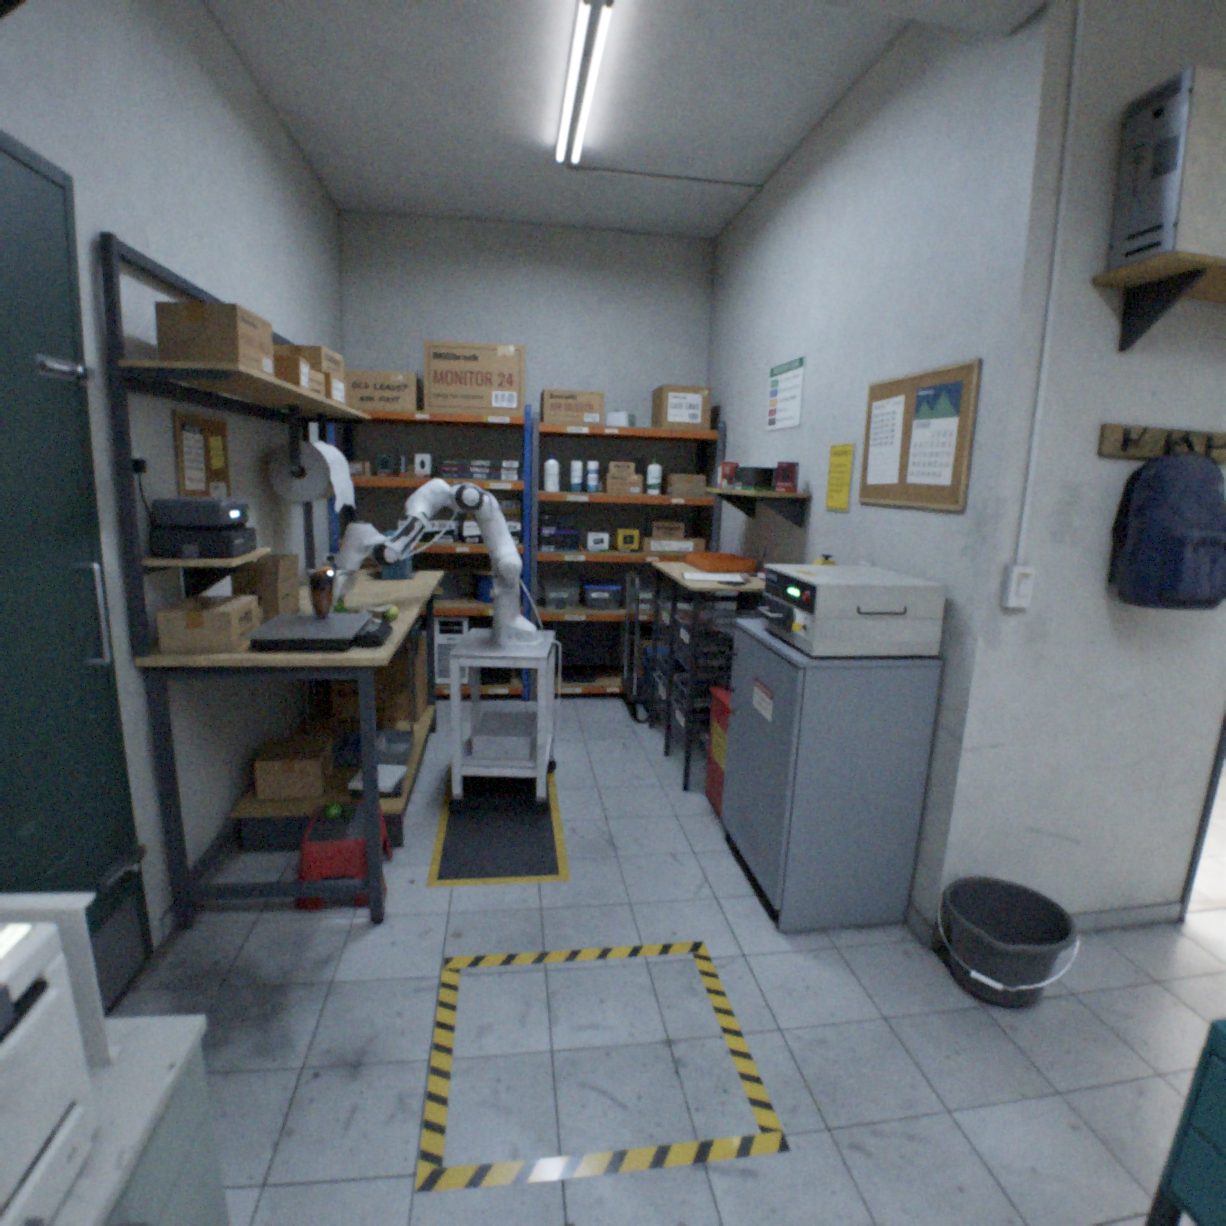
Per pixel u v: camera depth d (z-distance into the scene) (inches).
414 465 175.82
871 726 82.31
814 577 82.60
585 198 151.82
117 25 66.77
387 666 135.92
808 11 85.98
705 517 184.84
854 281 103.73
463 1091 62.04
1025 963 71.01
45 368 58.18
